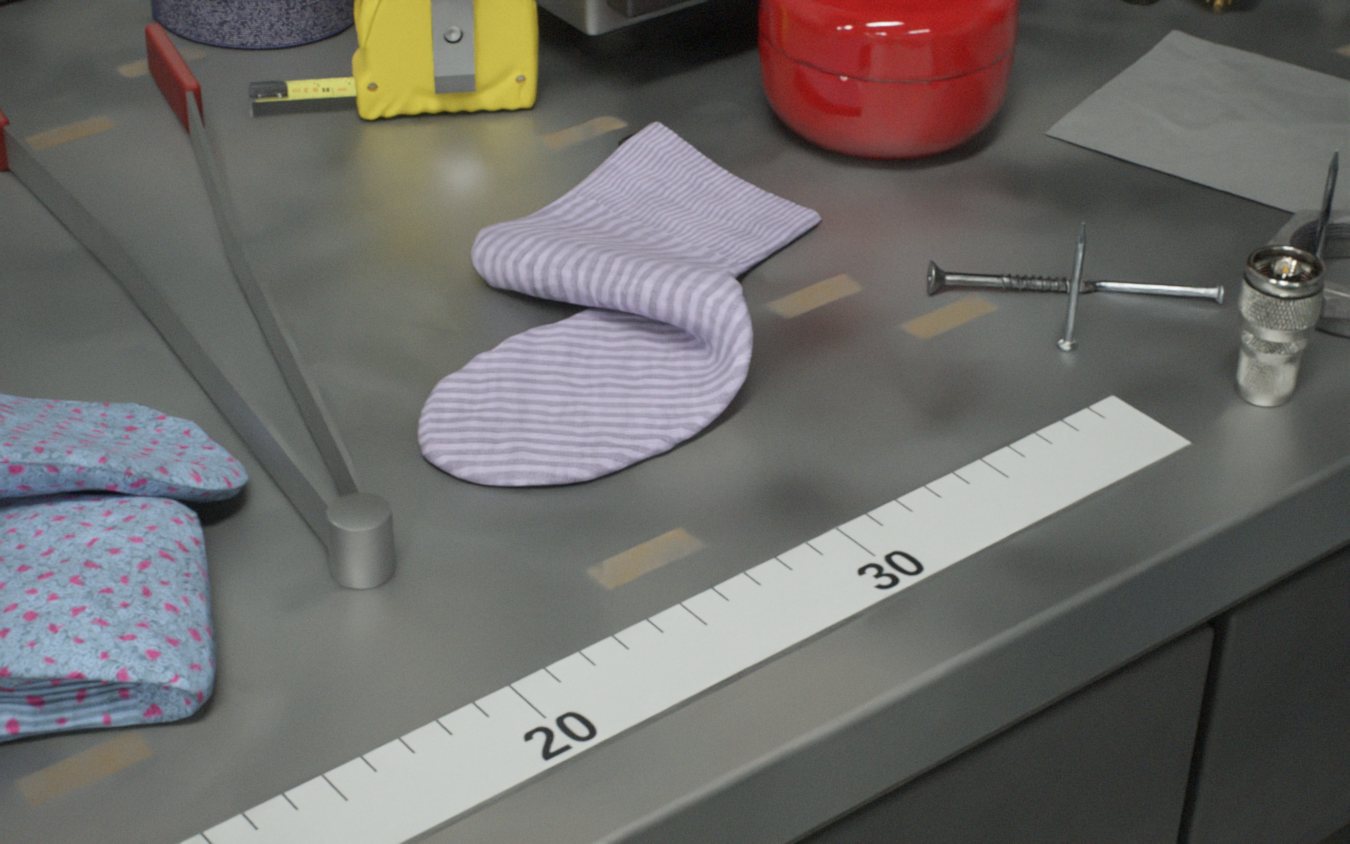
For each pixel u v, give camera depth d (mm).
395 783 543
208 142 789
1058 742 687
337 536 594
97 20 861
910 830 660
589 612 596
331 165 778
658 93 822
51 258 728
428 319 704
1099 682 691
